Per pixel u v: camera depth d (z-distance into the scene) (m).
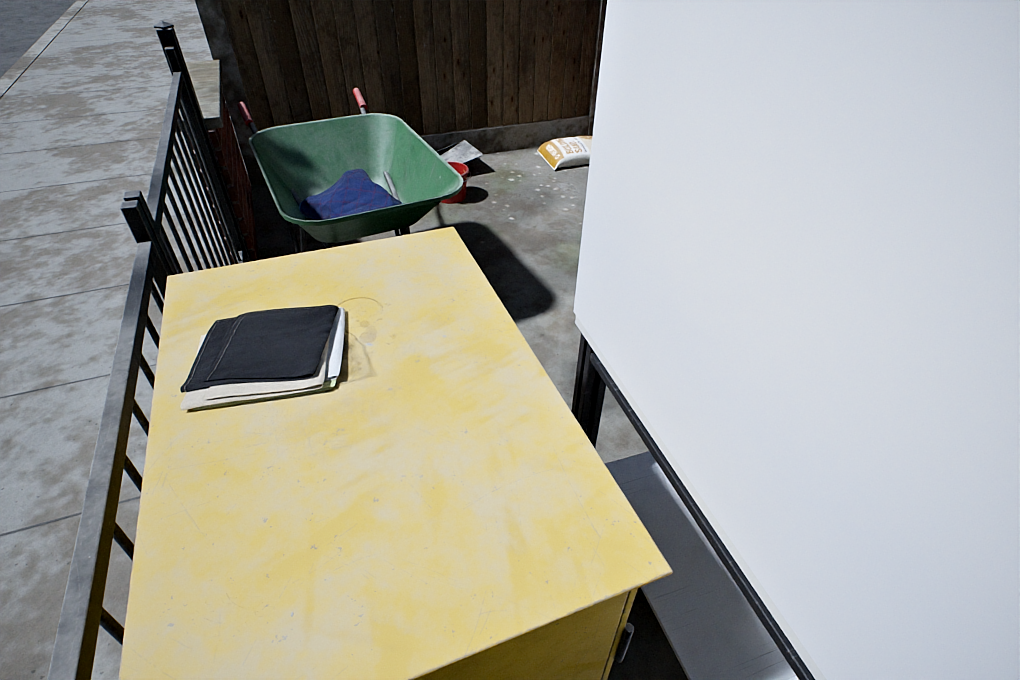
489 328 0.730
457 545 0.497
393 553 0.490
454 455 0.572
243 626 0.441
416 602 0.458
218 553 0.486
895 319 0.431
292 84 2.896
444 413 0.615
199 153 2.113
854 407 0.485
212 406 0.612
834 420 0.509
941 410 0.411
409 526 0.510
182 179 1.543
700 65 0.586
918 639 0.469
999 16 0.329
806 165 0.482
